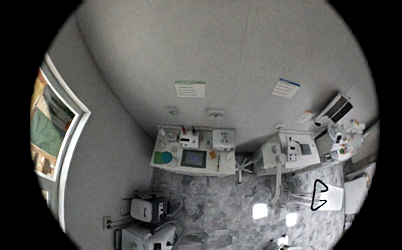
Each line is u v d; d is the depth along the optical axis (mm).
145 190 1317
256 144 1484
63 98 287
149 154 1526
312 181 1402
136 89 727
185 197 1464
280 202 1317
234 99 772
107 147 708
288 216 1134
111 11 193
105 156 674
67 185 232
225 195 1481
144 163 1368
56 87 202
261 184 1539
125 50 435
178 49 474
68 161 296
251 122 1012
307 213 1052
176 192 1502
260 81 603
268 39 364
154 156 1011
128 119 1016
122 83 662
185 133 1060
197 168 976
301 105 702
